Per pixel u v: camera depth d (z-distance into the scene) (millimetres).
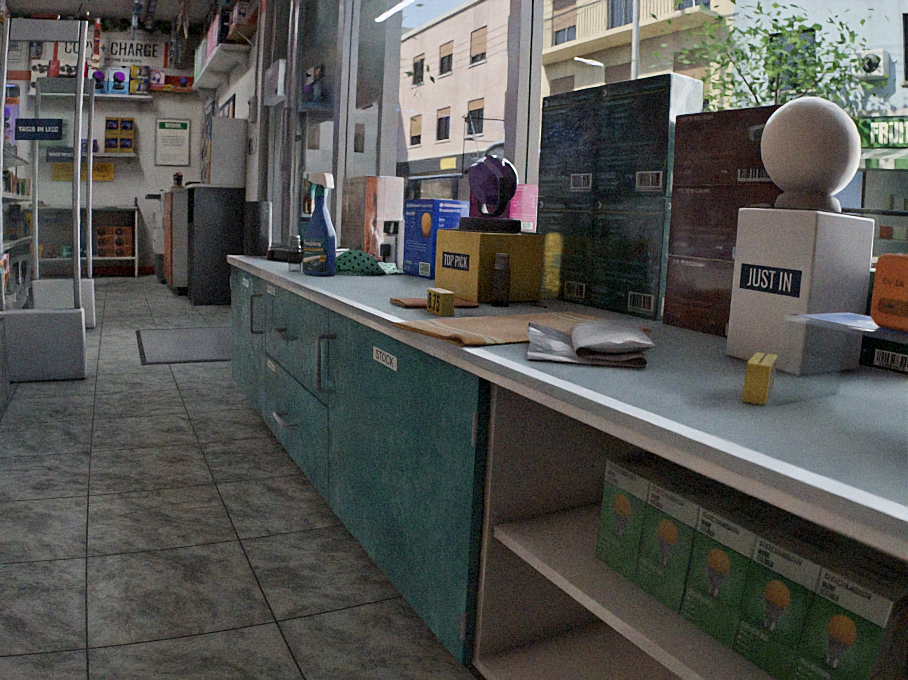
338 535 1447
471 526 850
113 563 1221
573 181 1328
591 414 609
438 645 1060
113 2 5938
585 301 1314
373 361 1128
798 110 722
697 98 1119
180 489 1620
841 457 452
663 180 1113
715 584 595
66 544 1266
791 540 537
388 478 1092
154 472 1712
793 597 510
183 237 5288
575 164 1319
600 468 928
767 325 769
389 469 1086
